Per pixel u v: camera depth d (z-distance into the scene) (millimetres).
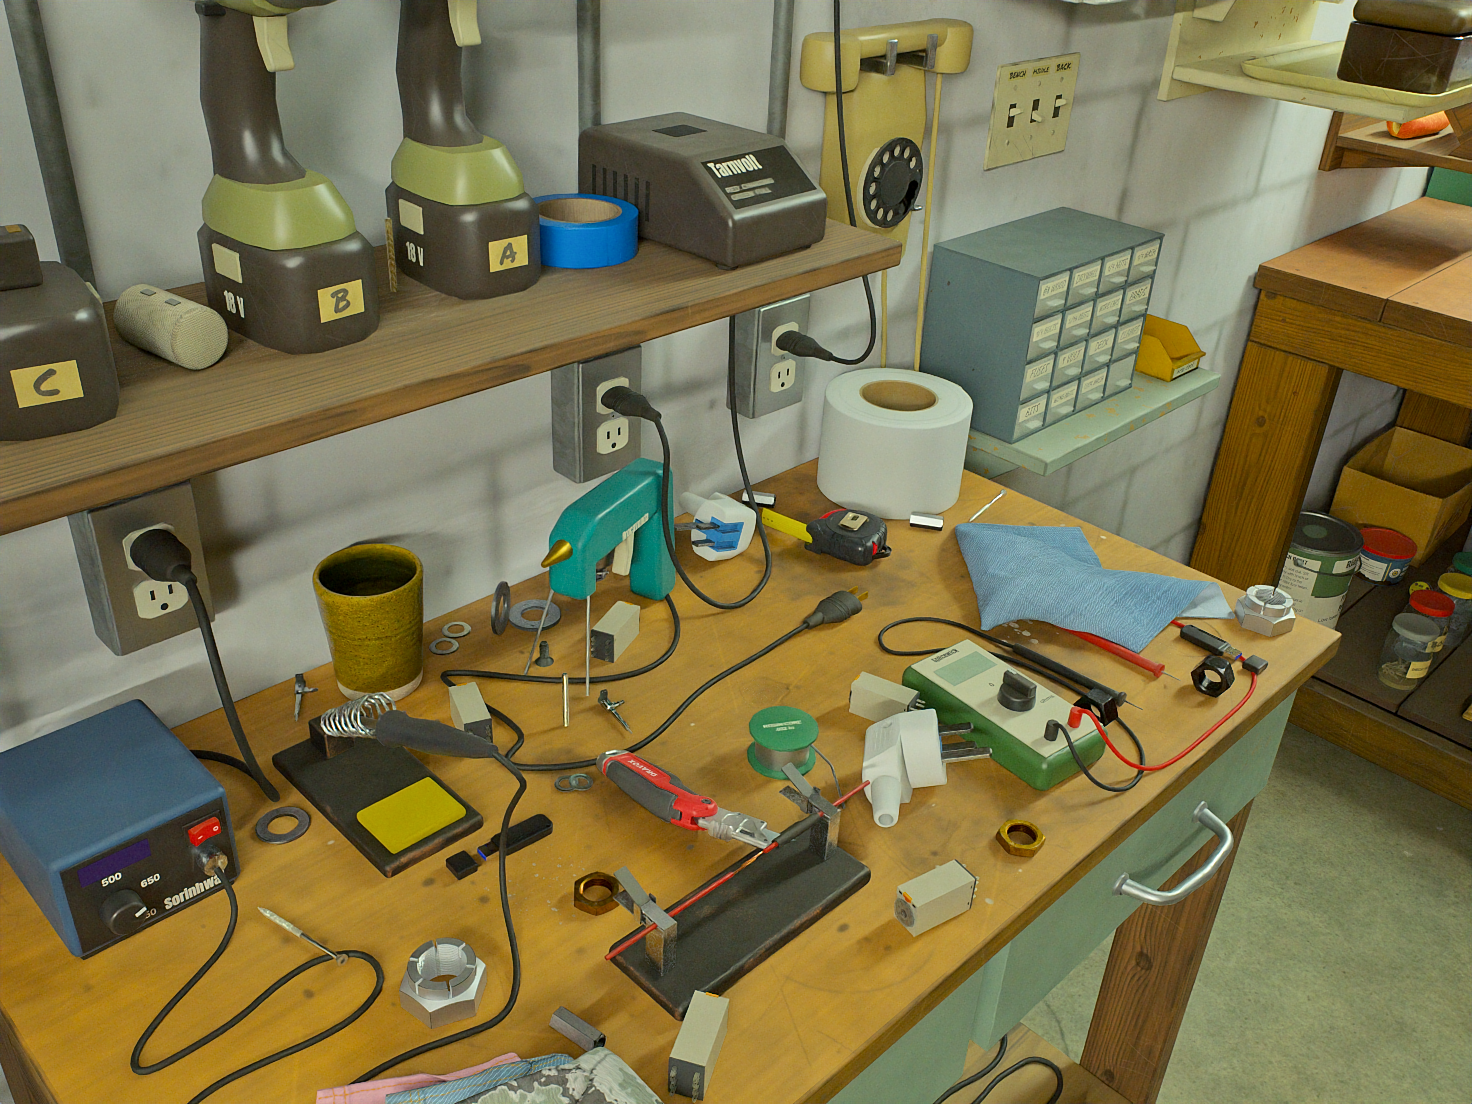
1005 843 929
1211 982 1975
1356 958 2030
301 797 947
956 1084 1532
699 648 1133
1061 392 1509
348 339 797
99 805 808
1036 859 926
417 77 857
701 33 1113
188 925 839
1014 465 1524
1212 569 2350
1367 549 2590
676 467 1311
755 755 1003
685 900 858
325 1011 786
